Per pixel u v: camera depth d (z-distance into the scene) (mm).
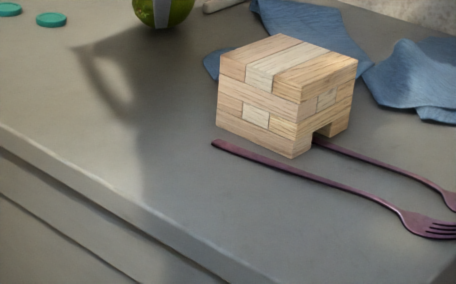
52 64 709
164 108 644
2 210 684
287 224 505
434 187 545
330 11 845
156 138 597
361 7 923
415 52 698
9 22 797
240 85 591
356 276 461
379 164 570
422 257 482
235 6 889
